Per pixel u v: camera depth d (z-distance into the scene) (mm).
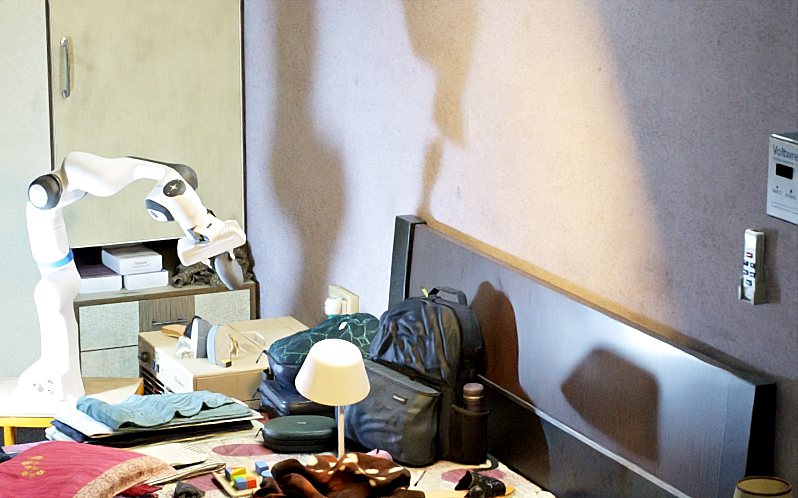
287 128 7743
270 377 6595
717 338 5304
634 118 5563
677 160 5394
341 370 5966
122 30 7843
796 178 4760
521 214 6177
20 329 7918
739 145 5138
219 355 6958
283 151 7799
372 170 7098
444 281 6510
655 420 5452
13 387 7103
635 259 5624
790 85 4928
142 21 7865
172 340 7239
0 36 7674
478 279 6312
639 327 5549
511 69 6150
